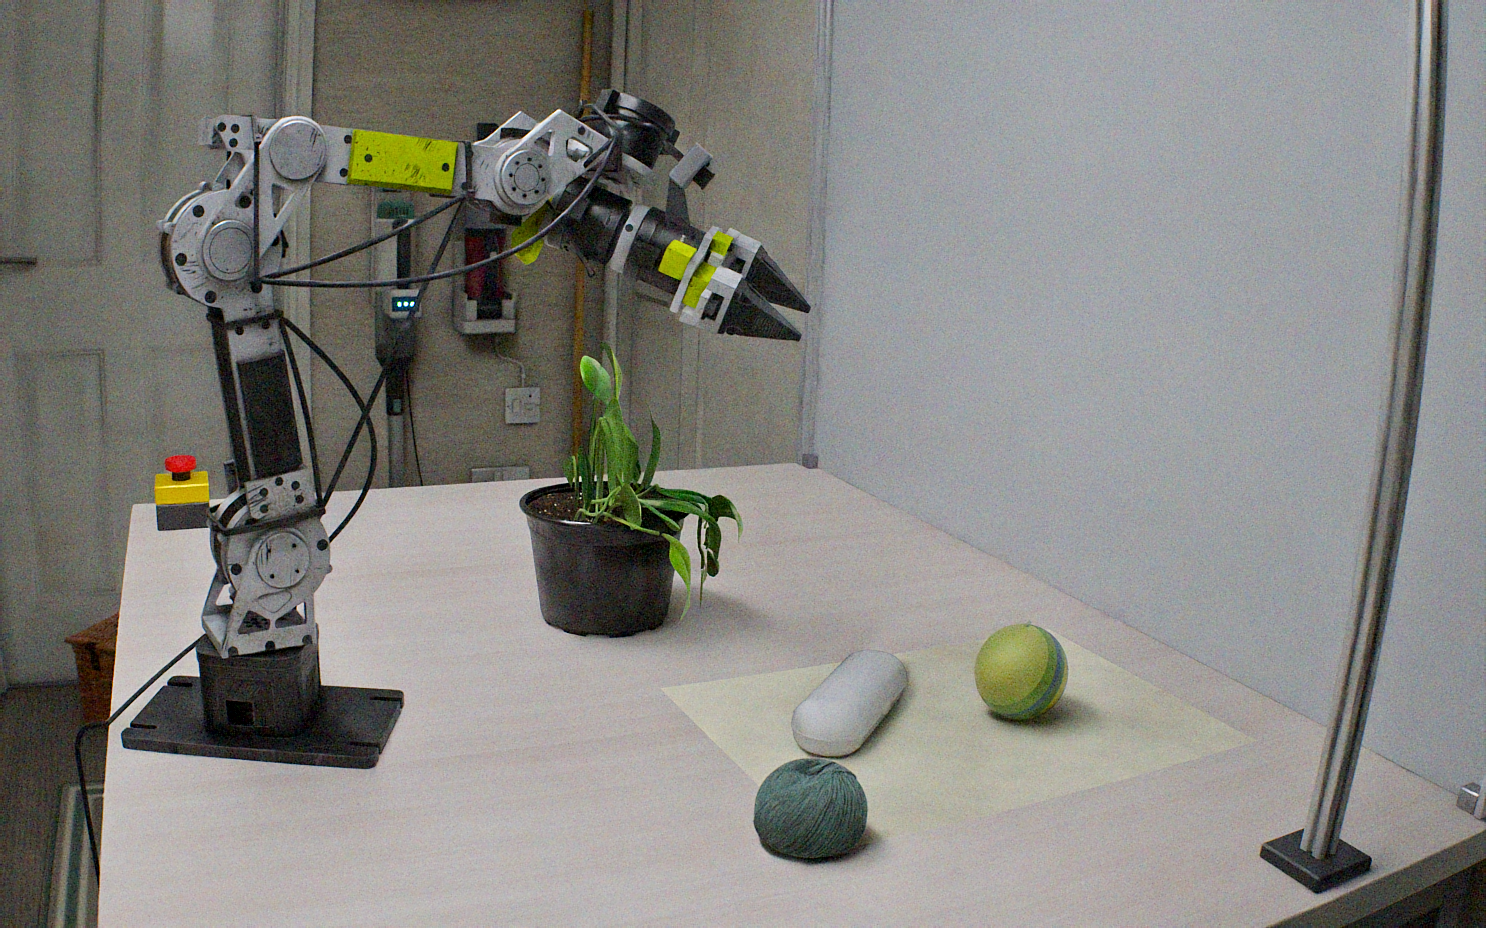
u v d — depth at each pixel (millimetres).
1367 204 960
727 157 2423
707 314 981
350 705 1002
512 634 1206
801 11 2105
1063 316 1358
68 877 2042
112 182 2663
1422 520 930
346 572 1354
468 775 922
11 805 2265
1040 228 1384
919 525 1629
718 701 1076
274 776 894
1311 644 1049
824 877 806
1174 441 1208
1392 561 748
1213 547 1164
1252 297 1096
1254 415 1105
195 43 2669
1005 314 1457
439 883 775
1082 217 1315
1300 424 1052
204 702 930
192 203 838
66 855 2111
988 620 1292
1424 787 912
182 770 888
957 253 1539
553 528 1180
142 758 899
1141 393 1249
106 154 2643
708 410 2578
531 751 968
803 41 2106
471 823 853
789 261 2210
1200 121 1136
